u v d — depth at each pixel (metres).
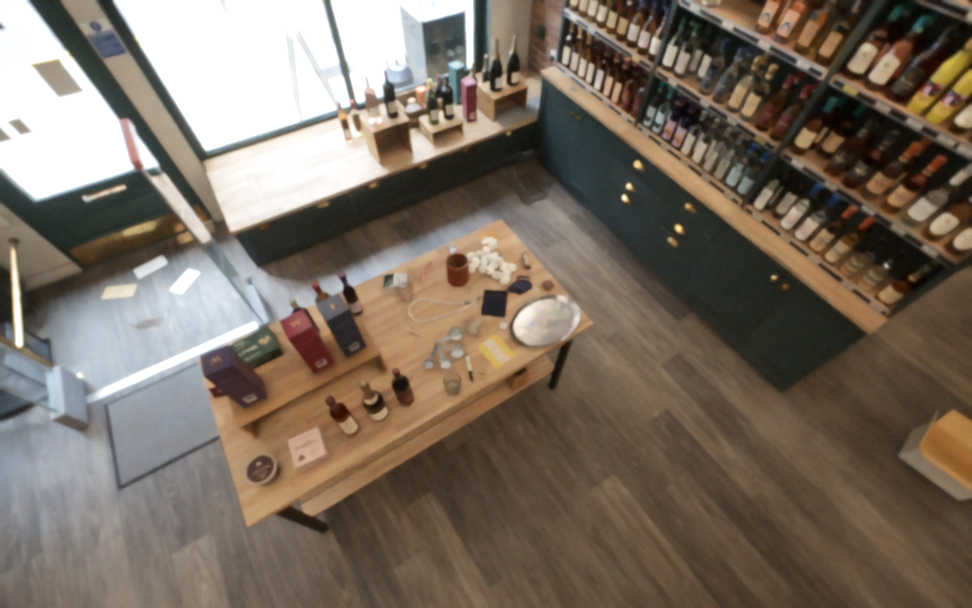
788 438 2.796
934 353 3.163
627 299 3.372
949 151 1.981
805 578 2.372
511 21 3.901
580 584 2.336
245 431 1.792
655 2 2.602
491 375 2.063
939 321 3.318
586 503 2.558
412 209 3.863
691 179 2.818
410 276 2.377
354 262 3.519
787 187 2.670
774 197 2.591
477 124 3.786
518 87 3.722
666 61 2.683
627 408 2.885
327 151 3.544
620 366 3.054
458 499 2.556
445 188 3.979
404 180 3.596
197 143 3.340
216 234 3.654
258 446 1.859
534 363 2.823
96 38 2.530
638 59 2.840
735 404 2.916
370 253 3.574
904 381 3.035
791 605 2.303
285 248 3.423
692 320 3.278
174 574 2.323
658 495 2.591
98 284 3.349
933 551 2.457
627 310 3.316
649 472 2.663
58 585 2.286
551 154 3.941
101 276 3.391
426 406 1.972
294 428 1.905
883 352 3.159
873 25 1.848
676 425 2.828
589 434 2.784
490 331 2.196
